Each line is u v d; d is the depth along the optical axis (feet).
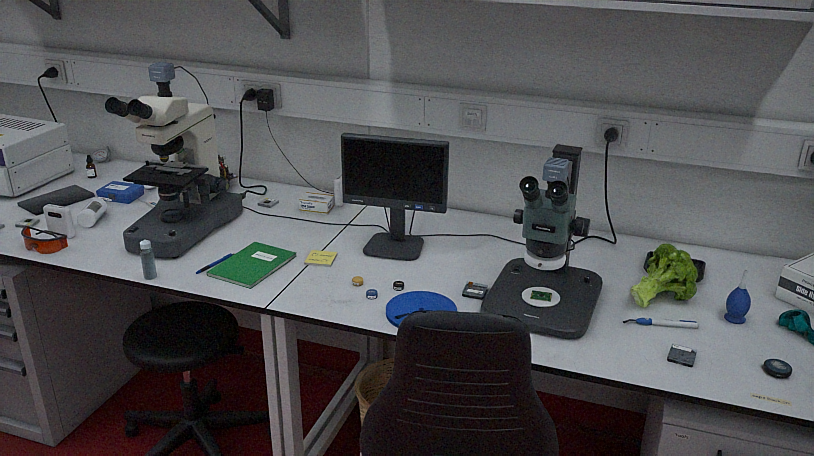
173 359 7.100
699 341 5.835
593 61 6.953
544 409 5.091
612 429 8.527
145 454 7.685
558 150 6.122
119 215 7.831
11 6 8.934
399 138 6.706
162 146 6.988
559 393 8.579
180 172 7.086
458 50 7.337
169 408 8.856
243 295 6.403
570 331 5.783
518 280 6.458
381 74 7.710
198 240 7.235
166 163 7.259
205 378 9.376
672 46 6.673
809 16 5.264
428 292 6.391
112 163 9.178
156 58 8.487
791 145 6.448
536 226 5.771
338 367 9.526
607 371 5.480
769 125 6.460
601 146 7.002
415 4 7.293
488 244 7.298
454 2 7.159
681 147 6.762
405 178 6.813
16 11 8.940
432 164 6.694
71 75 8.743
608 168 7.318
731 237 7.192
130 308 9.113
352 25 7.598
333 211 7.962
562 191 5.438
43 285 7.715
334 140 8.211
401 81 7.668
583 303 6.127
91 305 8.447
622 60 6.863
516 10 6.997
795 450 5.337
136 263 6.898
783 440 5.320
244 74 7.972
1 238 7.333
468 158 7.768
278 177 8.657
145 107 6.372
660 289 6.255
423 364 4.743
